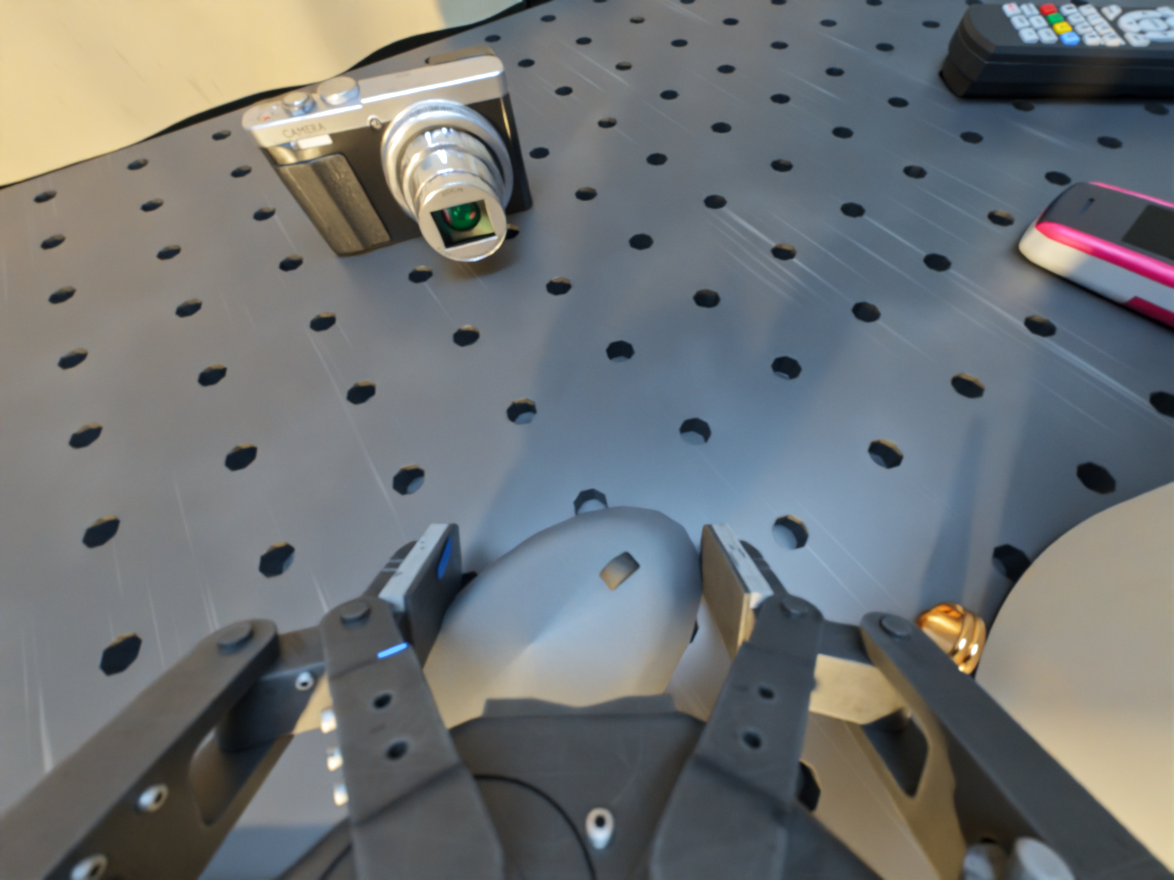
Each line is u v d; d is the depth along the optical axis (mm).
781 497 160
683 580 126
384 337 203
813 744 126
